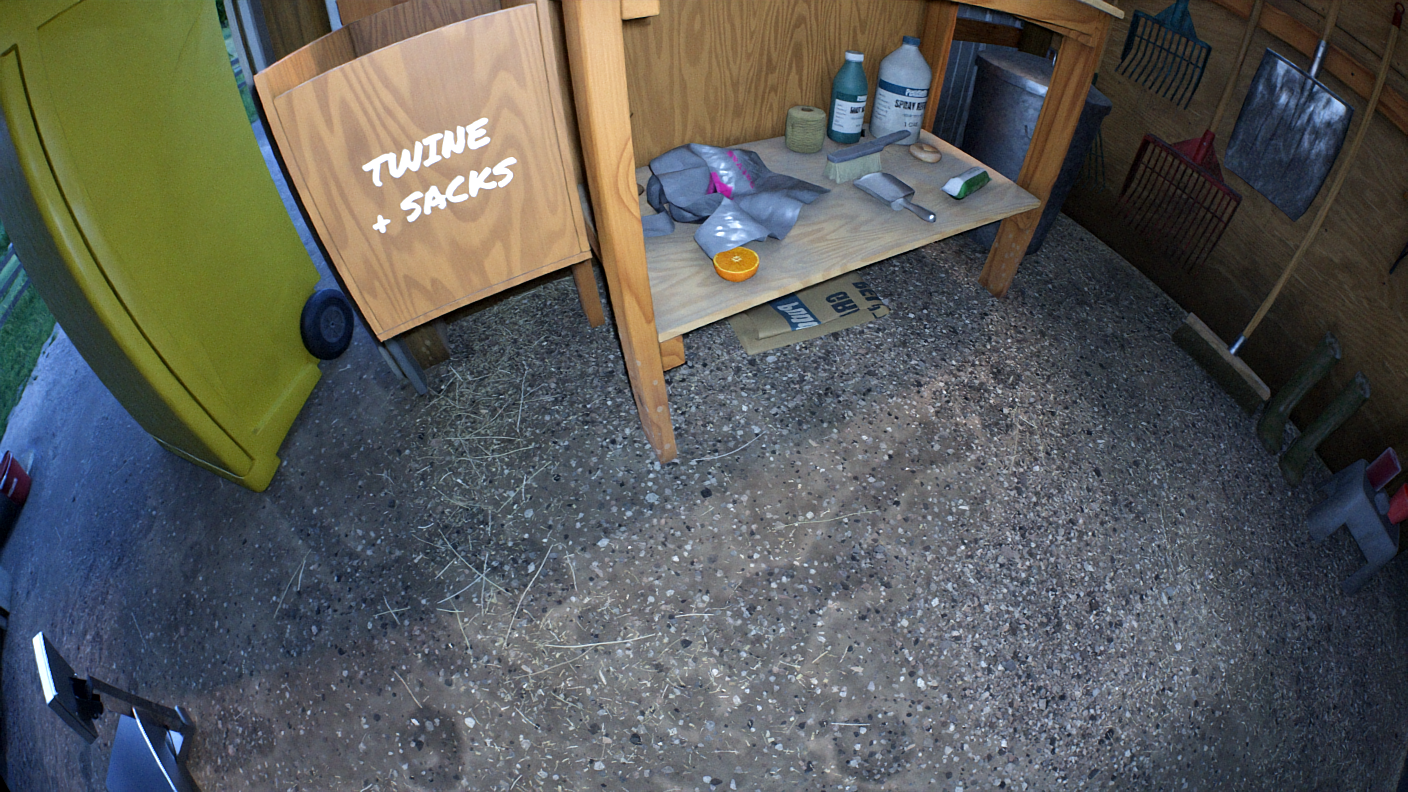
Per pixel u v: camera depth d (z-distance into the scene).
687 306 0.709
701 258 0.787
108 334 0.328
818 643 0.705
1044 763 0.535
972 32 1.363
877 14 1.005
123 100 0.238
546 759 0.545
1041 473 0.919
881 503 0.878
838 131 1.113
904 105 1.071
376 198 0.367
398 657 0.609
